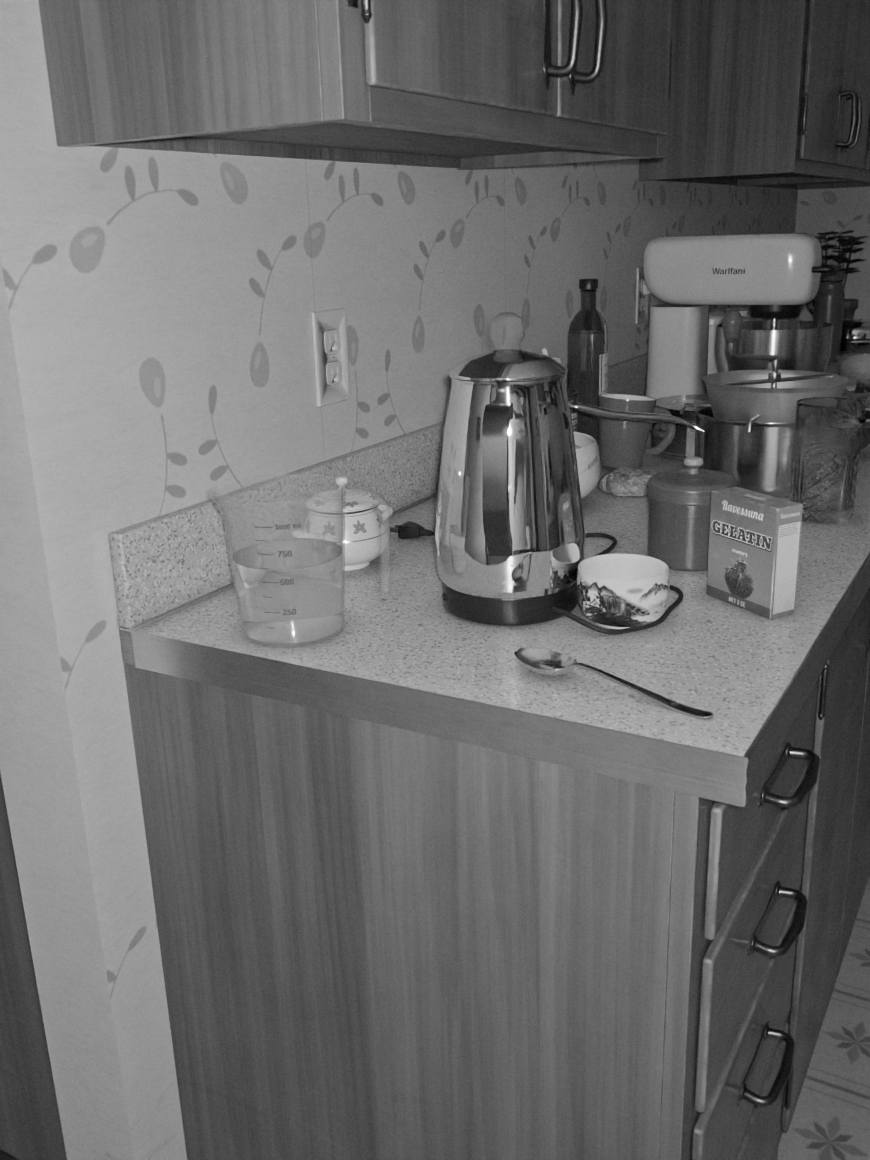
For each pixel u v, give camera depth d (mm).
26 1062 1381
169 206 1083
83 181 987
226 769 1072
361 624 1079
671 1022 886
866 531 1337
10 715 1101
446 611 1107
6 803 1149
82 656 1059
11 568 1033
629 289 2239
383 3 812
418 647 1014
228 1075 1213
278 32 811
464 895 961
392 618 1092
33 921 1188
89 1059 1210
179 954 1196
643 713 863
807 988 1420
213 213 1139
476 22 935
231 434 1209
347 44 797
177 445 1137
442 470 1062
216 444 1190
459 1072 1027
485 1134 1033
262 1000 1145
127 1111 1202
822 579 1166
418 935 1003
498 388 1000
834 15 2137
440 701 911
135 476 1090
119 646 1100
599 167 2021
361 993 1065
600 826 867
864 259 3286
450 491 1046
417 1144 1086
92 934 1137
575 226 1959
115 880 1138
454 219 1578
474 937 969
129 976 1176
